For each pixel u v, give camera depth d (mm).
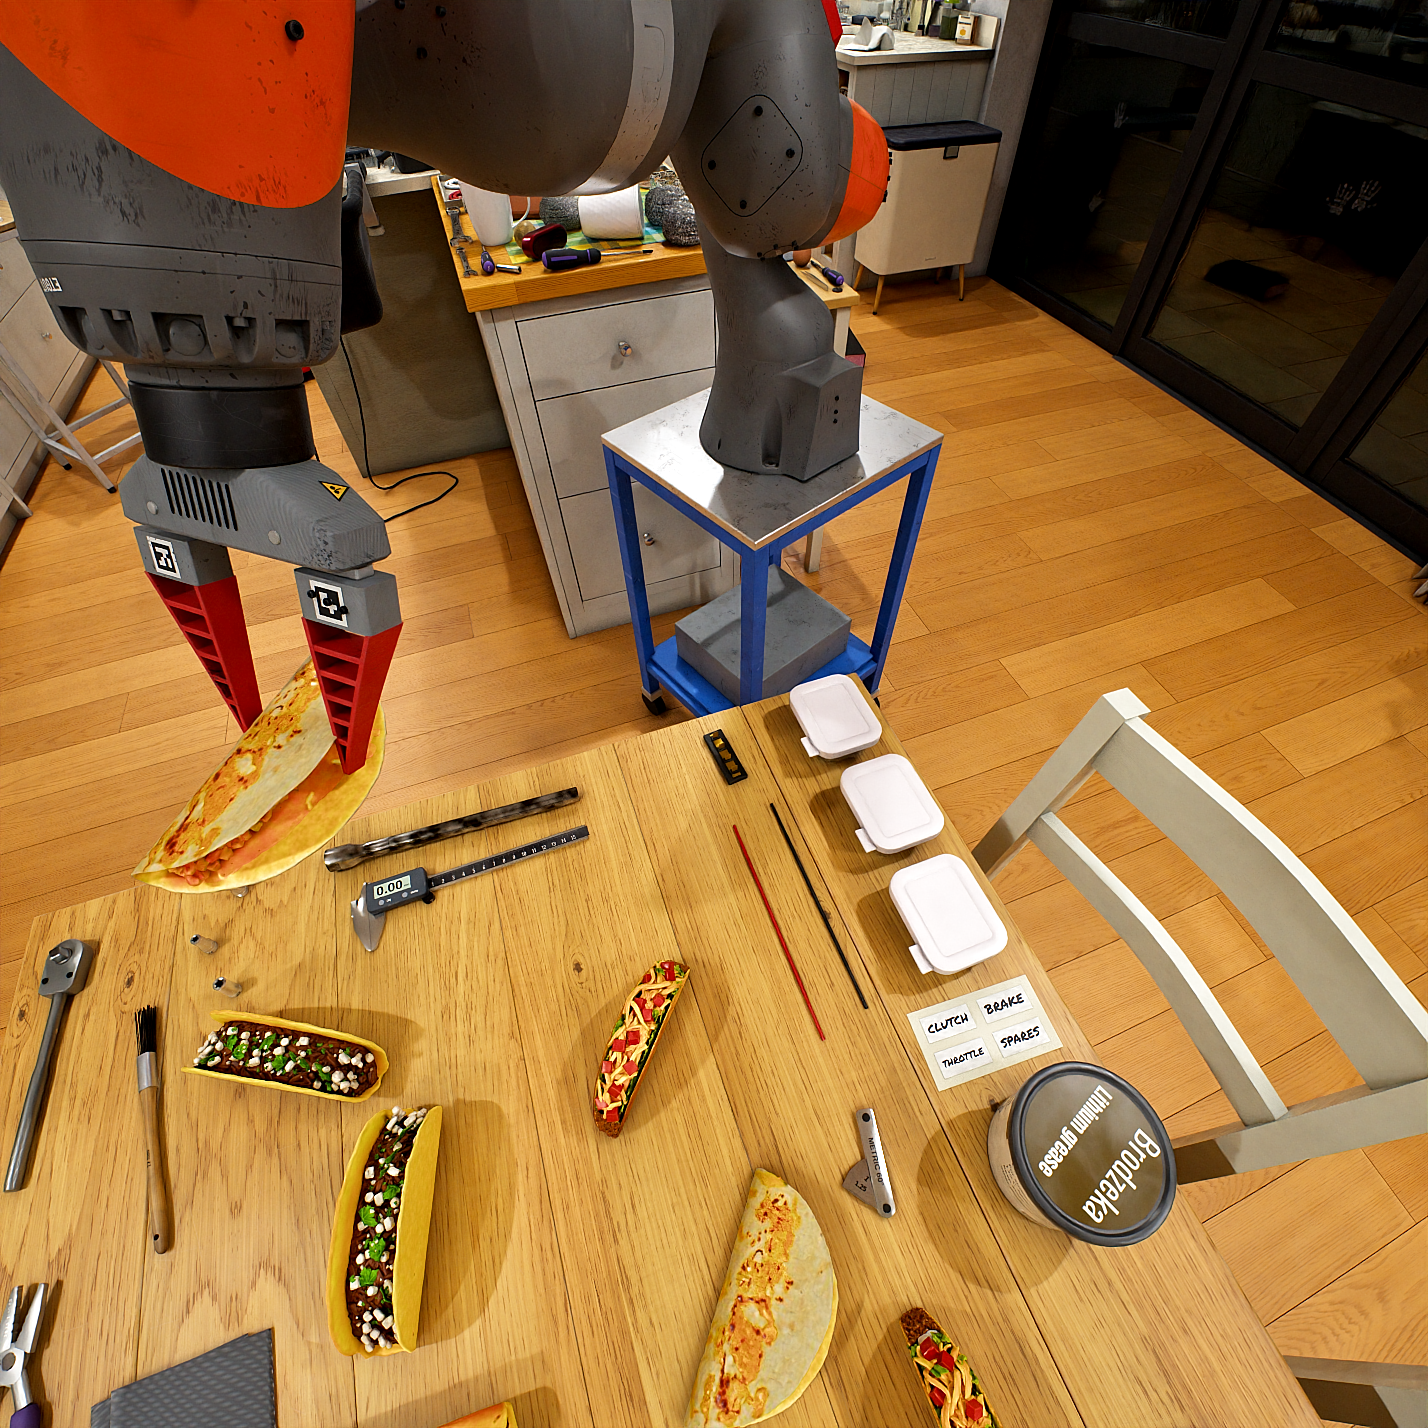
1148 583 1976
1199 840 591
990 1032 553
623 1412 414
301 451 278
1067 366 2819
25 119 180
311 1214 481
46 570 2118
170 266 208
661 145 361
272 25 192
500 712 1719
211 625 324
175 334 222
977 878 637
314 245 238
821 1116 519
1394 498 2057
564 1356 432
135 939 611
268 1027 511
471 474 2382
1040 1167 426
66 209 194
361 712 318
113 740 1685
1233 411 2473
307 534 262
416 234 1904
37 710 1751
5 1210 478
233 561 2117
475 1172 498
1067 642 1835
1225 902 1375
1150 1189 416
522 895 635
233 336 230
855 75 2641
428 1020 567
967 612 1911
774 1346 414
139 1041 556
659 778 712
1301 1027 1220
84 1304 445
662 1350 434
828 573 2022
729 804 692
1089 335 2967
